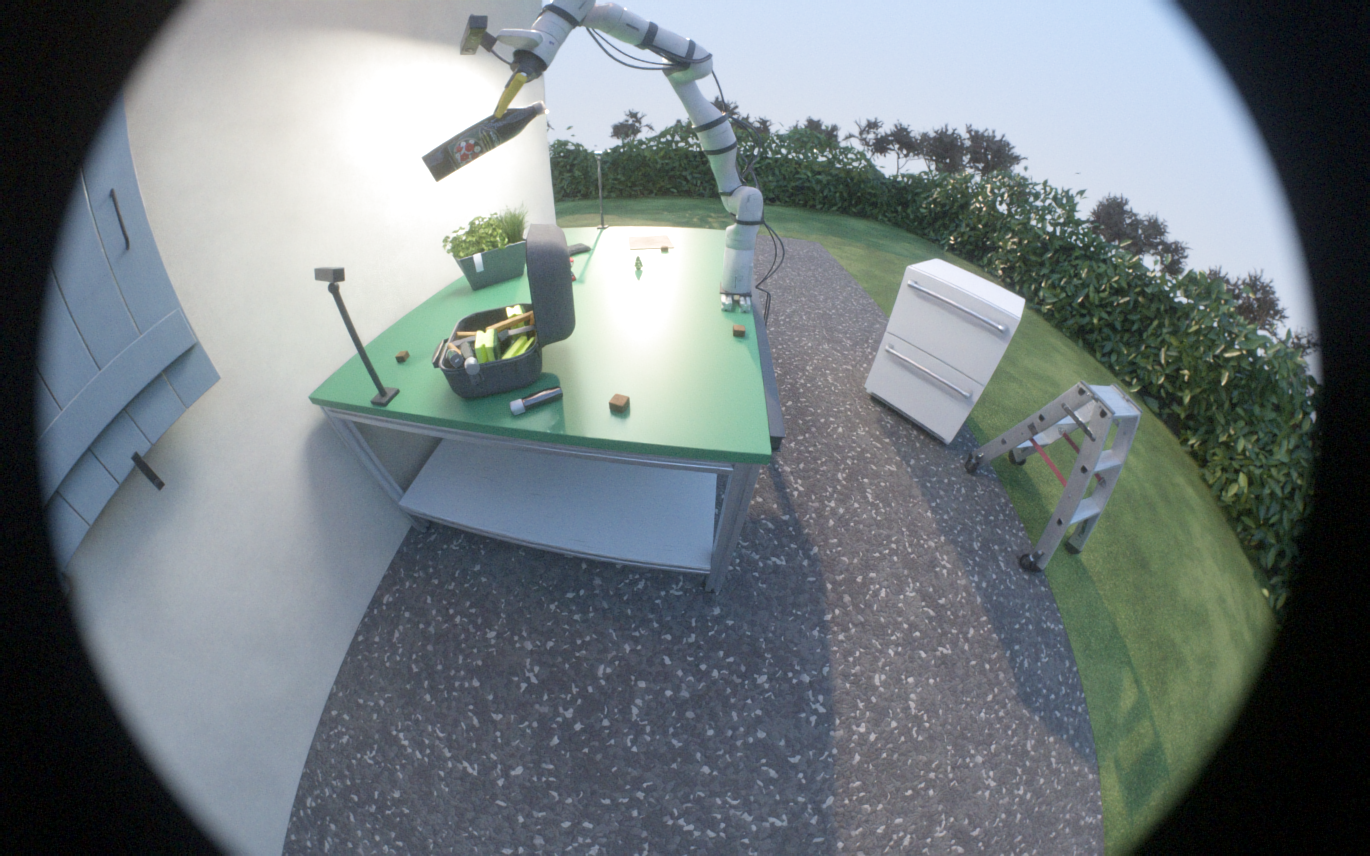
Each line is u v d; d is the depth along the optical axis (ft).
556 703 2.570
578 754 2.193
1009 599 3.061
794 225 20.107
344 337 2.766
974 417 5.970
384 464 3.500
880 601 3.387
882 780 1.823
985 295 4.033
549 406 2.234
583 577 3.699
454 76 3.120
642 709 2.600
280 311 1.921
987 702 2.151
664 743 2.340
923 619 3.125
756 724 2.470
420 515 3.456
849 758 2.078
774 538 4.148
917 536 4.025
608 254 4.946
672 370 2.572
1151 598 2.111
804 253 14.538
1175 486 3.644
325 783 1.140
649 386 2.417
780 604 3.474
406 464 3.908
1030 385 7.071
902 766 1.888
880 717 2.353
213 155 0.781
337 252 2.445
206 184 0.831
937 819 1.315
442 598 3.262
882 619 3.210
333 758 1.414
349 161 2.204
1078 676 1.901
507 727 2.296
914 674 2.642
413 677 2.465
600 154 5.518
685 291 3.773
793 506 4.519
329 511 2.602
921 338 4.865
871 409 6.129
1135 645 1.737
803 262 13.334
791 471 4.997
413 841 1.066
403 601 3.123
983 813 1.167
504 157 4.996
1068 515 2.805
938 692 2.416
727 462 2.081
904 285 4.755
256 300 1.640
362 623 2.765
